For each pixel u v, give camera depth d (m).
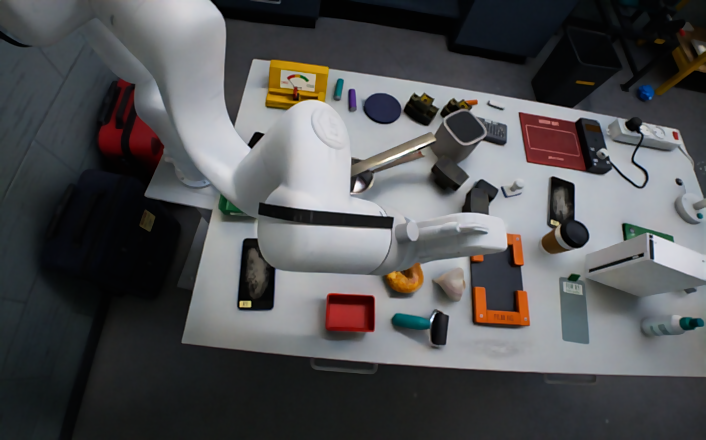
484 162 0.873
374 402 1.357
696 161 2.083
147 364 1.318
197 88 0.311
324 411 1.325
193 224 1.563
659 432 1.409
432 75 2.087
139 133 1.134
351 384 1.375
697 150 2.124
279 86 0.873
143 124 1.149
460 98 0.949
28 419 0.980
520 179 0.809
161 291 1.434
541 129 0.933
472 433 1.345
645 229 0.837
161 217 1.268
